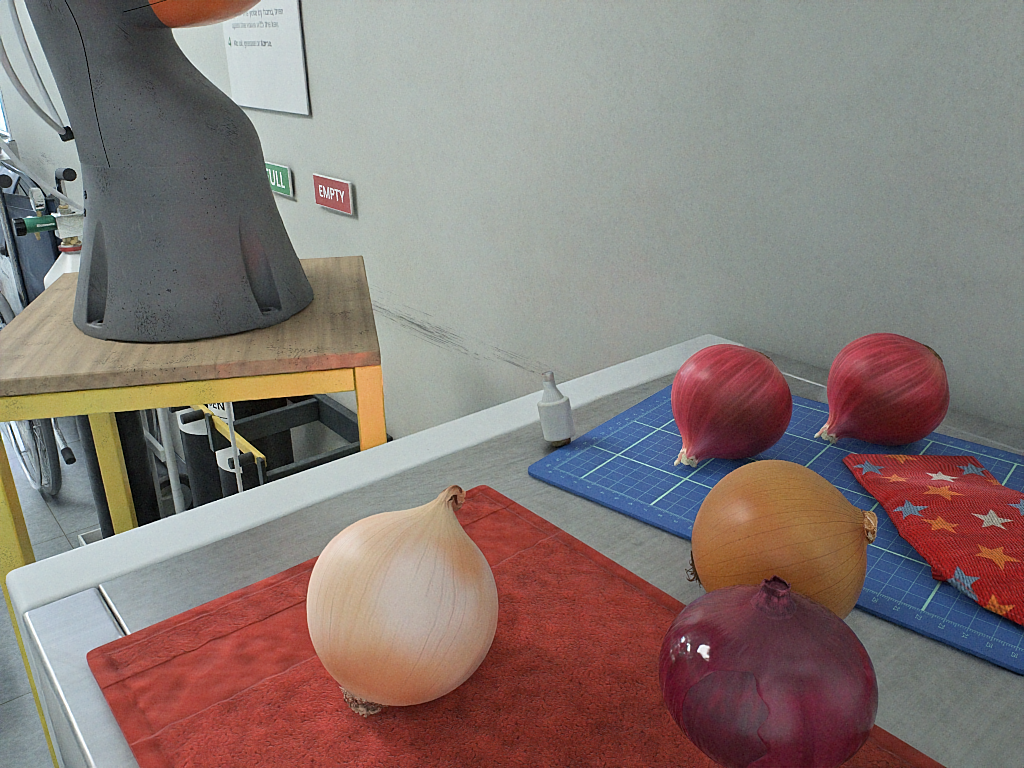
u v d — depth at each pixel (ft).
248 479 5.100
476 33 3.186
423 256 3.871
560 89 2.915
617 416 1.973
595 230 2.955
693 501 1.614
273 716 1.108
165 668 1.194
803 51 2.191
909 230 2.093
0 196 7.168
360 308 2.913
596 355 3.116
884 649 1.236
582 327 3.137
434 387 4.091
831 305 2.313
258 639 1.249
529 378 3.474
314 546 1.499
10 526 2.503
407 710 1.115
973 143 1.929
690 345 2.437
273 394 2.521
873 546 1.467
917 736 1.084
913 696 1.148
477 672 1.180
